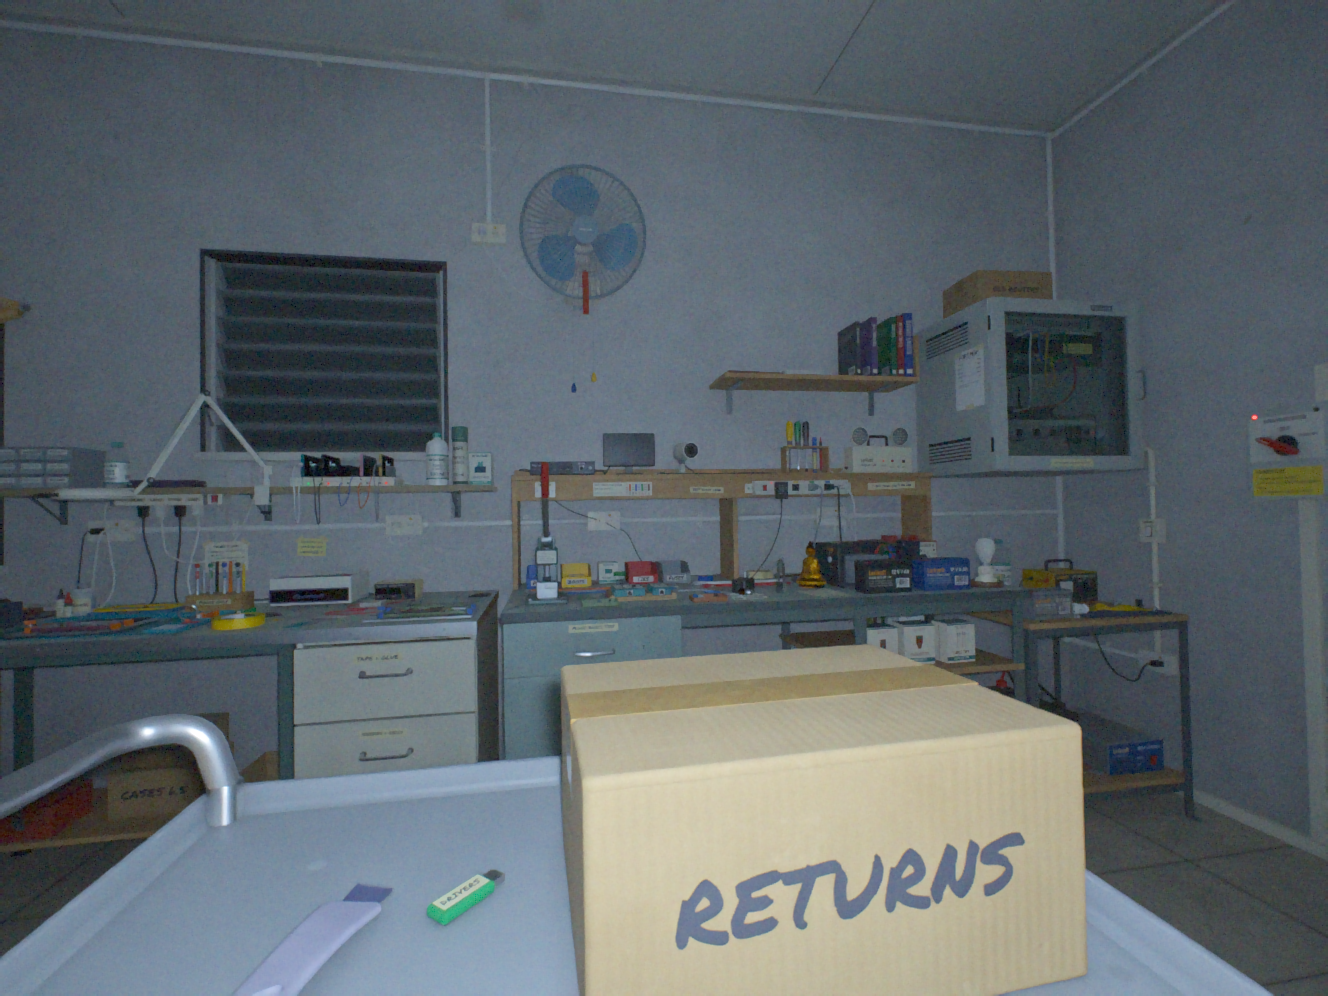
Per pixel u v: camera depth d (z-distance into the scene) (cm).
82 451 185.9
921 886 29.0
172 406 200.8
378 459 210.5
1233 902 154.7
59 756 40.1
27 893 167.3
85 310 197.0
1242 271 192.5
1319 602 173.2
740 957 27.1
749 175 238.5
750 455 236.0
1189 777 197.4
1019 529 256.5
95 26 199.3
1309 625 175.2
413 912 37.0
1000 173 258.6
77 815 171.7
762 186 239.4
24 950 31.6
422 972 32.2
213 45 203.5
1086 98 245.2
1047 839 30.6
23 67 195.4
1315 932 143.5
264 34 206.7
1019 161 260.4
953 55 222.5
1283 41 181.0
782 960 27.5
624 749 29.0
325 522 208.4
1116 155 234.6
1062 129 256.8
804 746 29.0
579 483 202.2
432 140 217.4
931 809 29.2
